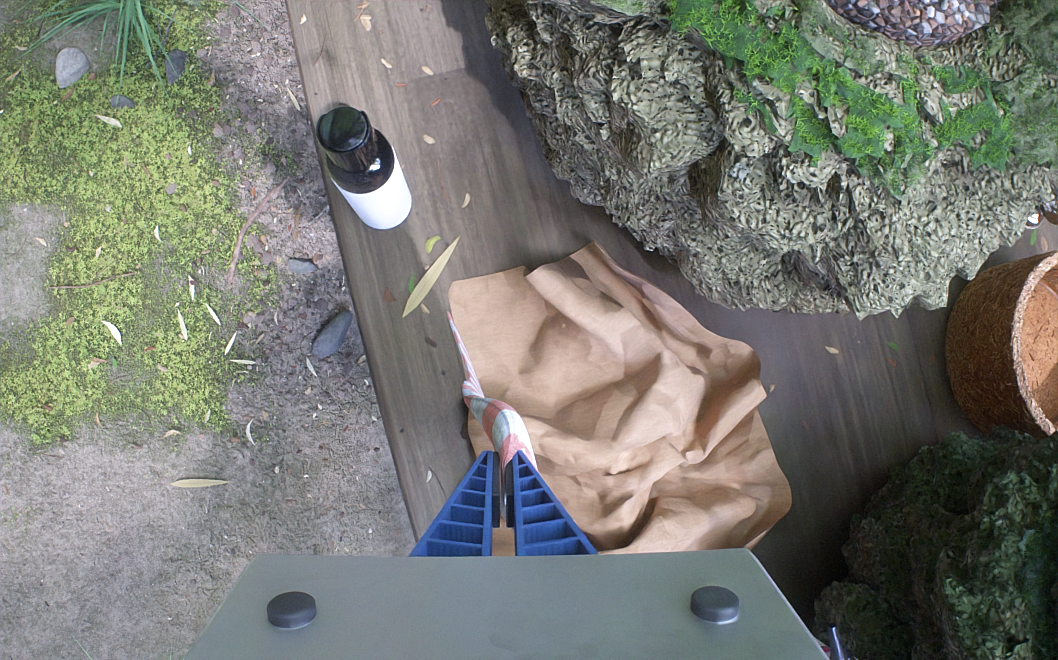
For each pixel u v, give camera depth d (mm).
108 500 842
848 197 295
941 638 343
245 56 993
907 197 291
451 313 476
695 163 335
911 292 321
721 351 464
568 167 432
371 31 484
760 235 314
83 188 833
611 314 426
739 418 441
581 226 485
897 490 446
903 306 322
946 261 319
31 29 804
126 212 869
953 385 490
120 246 863
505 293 473
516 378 472
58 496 806
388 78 483
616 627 77
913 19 265
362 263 474
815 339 491
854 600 392
